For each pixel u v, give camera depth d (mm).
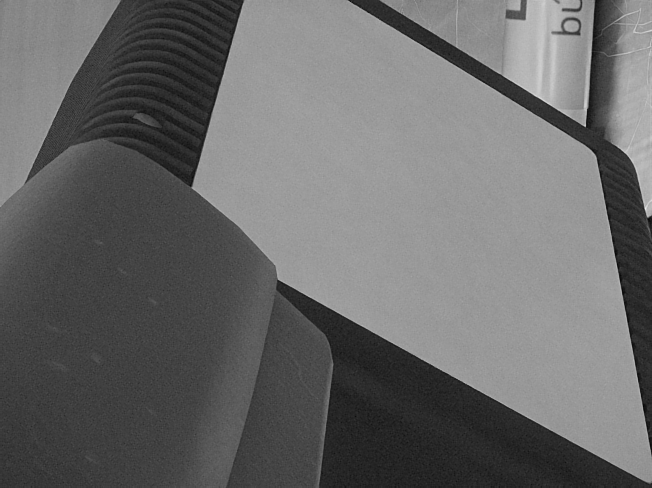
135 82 84
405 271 84
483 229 93
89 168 52
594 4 321
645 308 98
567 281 94
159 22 91
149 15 93
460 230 91
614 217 106
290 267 77
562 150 110
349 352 74
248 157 83
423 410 75
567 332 89
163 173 55
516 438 77
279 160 85
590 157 112
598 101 328
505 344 84
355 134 93
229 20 95
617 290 98
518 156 105
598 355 89
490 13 340
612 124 326
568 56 316
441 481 76
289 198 83
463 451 75
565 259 97
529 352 85
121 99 82
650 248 107
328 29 103
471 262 89
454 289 85
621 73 324
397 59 106
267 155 85
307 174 86
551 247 97
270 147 86
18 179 360
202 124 83
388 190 90
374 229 85
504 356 83
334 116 93
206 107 85
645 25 320
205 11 94
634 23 321
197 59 89
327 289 78
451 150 99
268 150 85
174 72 86
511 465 76
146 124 80
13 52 351
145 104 82
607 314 94
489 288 88
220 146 82
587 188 108
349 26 105
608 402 86
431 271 85
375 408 74
